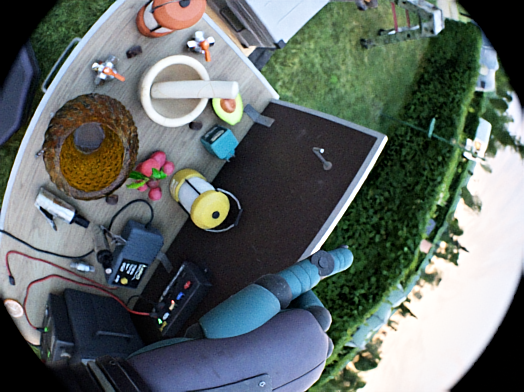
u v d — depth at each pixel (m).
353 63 1.957
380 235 2.499
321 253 0.143
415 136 2.666
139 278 0.563
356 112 2.297
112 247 0.535
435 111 2.567
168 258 0.635
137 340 0.501
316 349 0.101
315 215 0.455
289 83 1.615
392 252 2.262
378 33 1.977
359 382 38.741
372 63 2.118
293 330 0.100
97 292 0.547
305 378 0.096
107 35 0.327
